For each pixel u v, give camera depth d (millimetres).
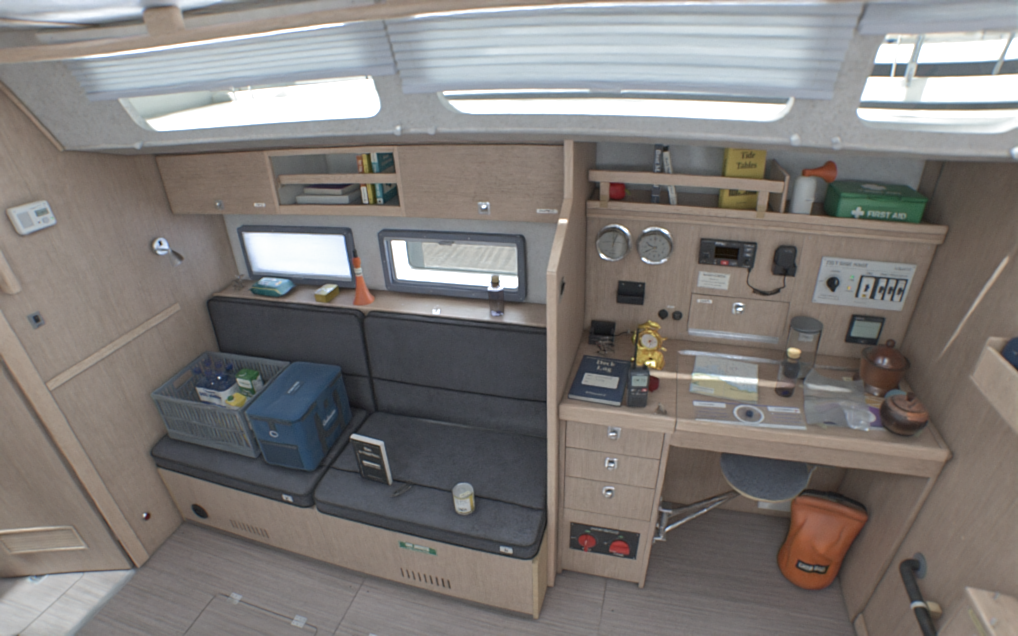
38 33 1268
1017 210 1168
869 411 1497
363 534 1900
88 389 1825
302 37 1163
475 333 1992
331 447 2071
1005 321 1173
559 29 1049
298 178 1893
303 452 1899
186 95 2117
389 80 1244
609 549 1849
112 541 1982
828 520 1789
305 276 2395
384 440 2091
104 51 1102
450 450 2026
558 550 1972
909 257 1541
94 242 1793
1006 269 1186
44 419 1669
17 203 1539
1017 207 1169
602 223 1789
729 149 1592
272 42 1191
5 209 1511
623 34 1028
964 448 1276
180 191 2041
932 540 1366
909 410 1354
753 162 1630
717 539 2125
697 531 2171
